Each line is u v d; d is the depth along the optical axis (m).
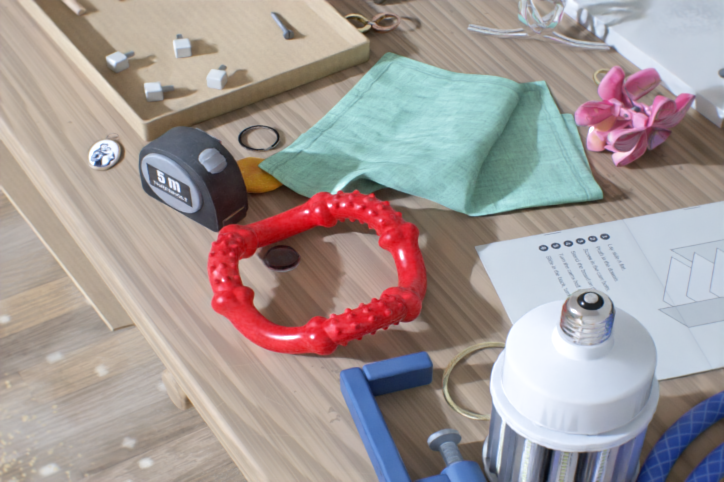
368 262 1.042
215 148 1.031
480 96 1.144
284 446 0.933
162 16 1.225
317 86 1.172
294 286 1.026
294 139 1.129
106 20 1.221
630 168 1.109
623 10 1.212
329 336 0.957
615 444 0.833
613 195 1.089
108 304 1.551
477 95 1.146
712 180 1.100
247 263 1.040
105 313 1.540
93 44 1.200
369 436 0.911
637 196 1.088
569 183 1.087
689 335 0.994
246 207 1.066
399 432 0.941
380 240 1.023
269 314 1.008
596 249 1.048
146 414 1.861
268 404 0.955
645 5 1.216
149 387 1.891
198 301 1.016
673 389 0.966
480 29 1.212
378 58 1.196
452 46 1.207
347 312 0.961
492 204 1.074
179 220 1.069
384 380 0.947
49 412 1.863
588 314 0.791
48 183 1.096
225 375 0.972
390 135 1.129
